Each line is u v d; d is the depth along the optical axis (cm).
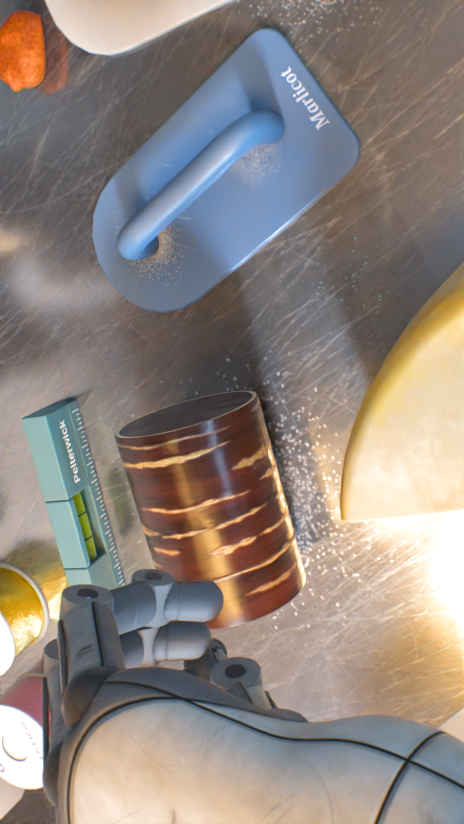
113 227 43.0
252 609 38.7
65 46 41.6
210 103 39.0
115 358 45.9
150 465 37.7
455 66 34.8
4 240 46.5
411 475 30.3
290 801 15.8
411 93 35.8
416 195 37.0
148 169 41.2
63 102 42.5
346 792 15.4
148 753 17.6
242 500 38.0
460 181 36.1
